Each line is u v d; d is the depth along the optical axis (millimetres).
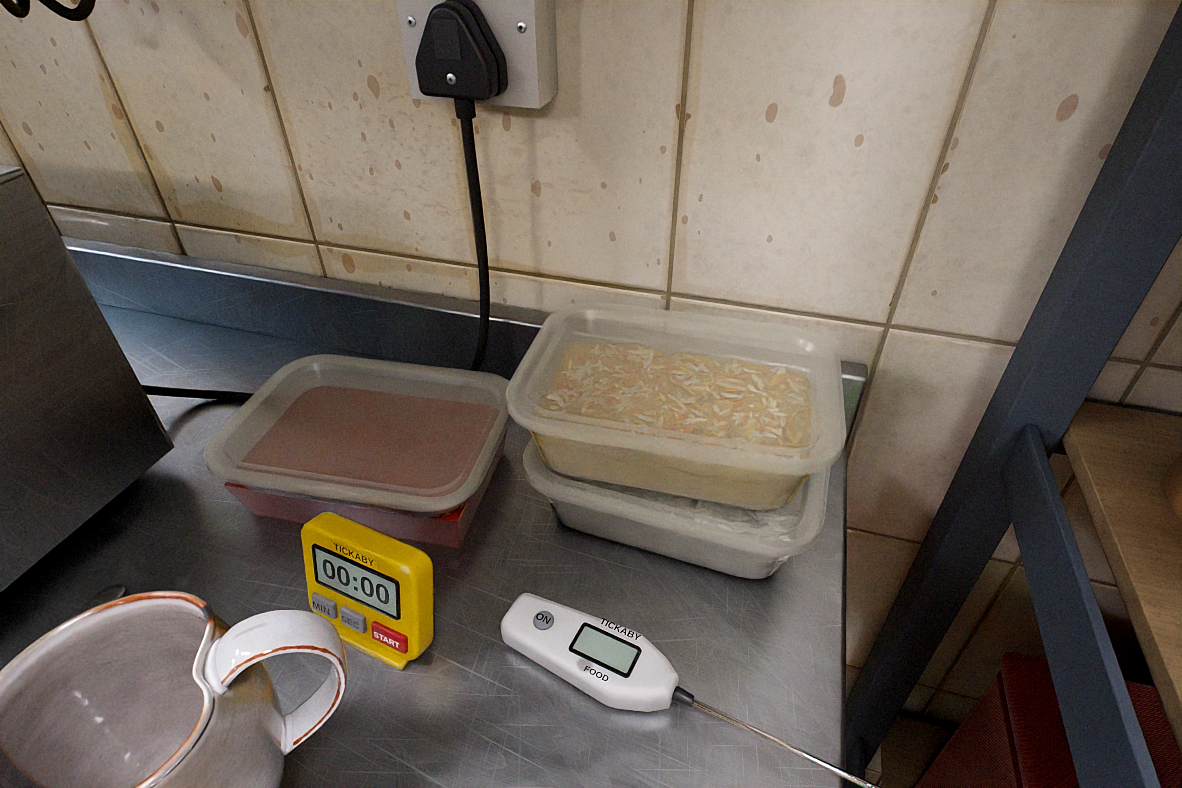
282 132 500
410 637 329
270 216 551
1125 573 317
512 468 457
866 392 483
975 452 446
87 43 502
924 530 542
